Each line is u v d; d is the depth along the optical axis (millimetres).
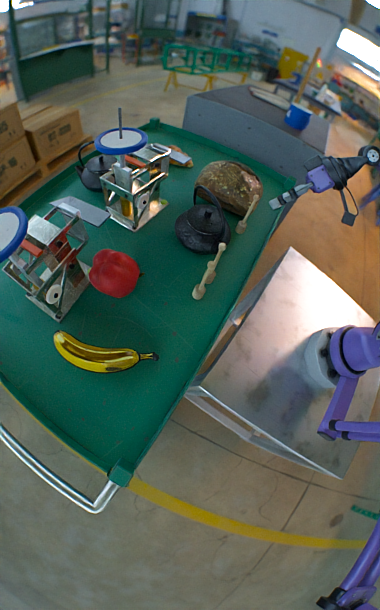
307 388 440
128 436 297
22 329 330
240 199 461
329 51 3899
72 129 1459
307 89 1680
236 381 428
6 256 186
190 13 4081
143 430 304
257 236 490
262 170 611
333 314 530
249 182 454
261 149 656
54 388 305
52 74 2274
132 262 347
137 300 386
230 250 460
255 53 5223
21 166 1266
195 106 623
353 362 350
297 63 4923
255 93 703
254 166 614
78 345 306
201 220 396
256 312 495
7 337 319
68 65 2357
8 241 189
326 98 1734
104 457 276
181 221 410
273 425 399
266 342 470
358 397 445
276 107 693
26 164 1299
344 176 281
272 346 468
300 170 639
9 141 1047
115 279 320
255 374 438
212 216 404
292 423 405
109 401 313
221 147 615
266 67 5681
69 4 2249
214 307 403
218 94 636
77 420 292
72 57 2260
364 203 2014
